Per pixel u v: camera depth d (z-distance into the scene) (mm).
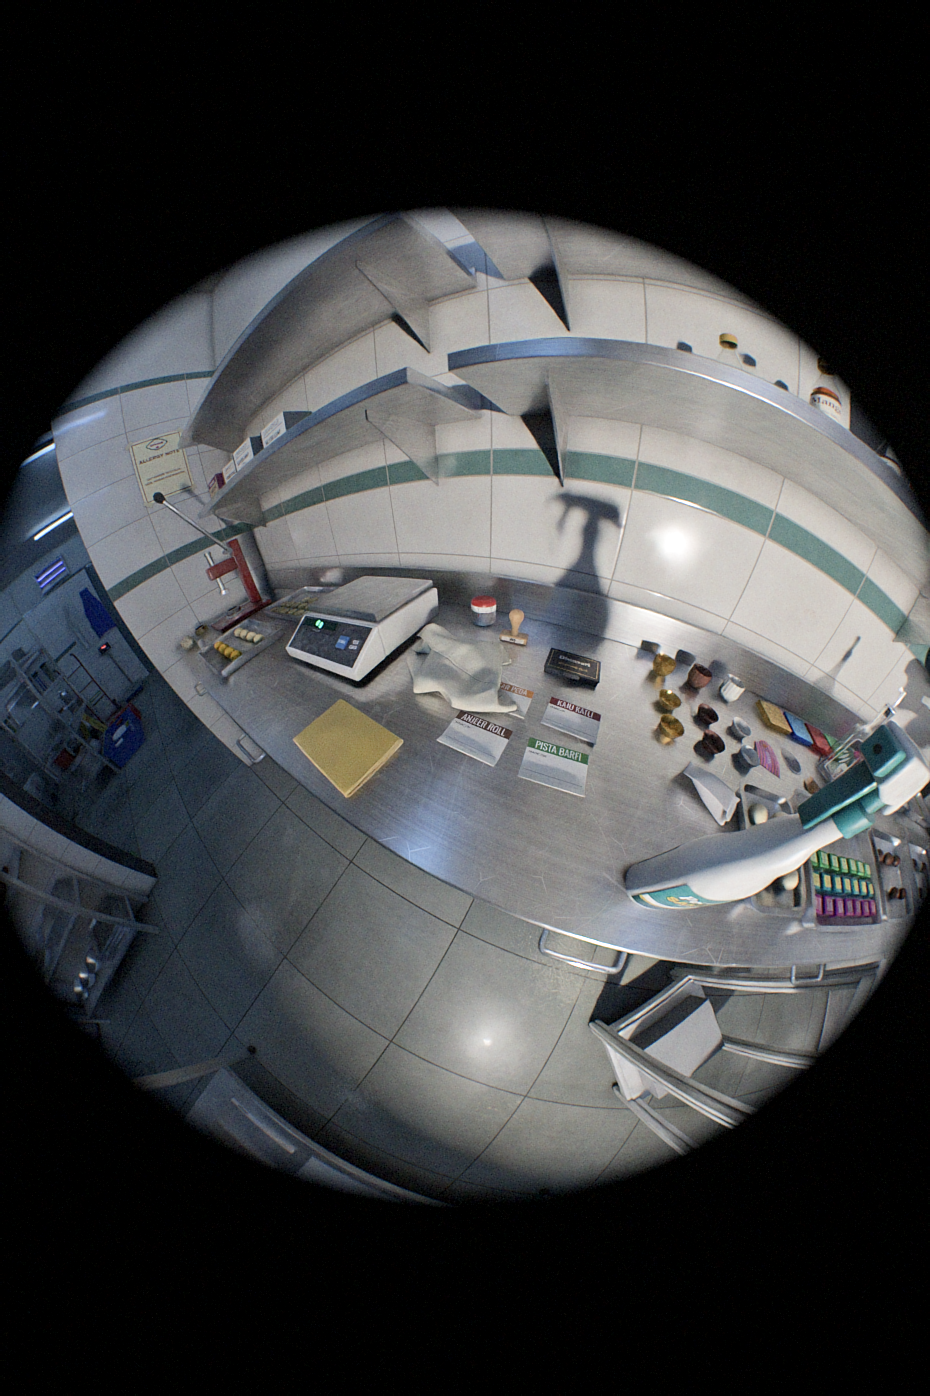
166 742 1389
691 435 182
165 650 683
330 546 746
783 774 243
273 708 411
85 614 1093
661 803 260
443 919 780
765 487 161
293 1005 462
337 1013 477
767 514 189
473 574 594
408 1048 406
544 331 144
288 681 467
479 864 235
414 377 171
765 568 251
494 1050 401
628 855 223
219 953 528
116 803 903
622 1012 431
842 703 219
